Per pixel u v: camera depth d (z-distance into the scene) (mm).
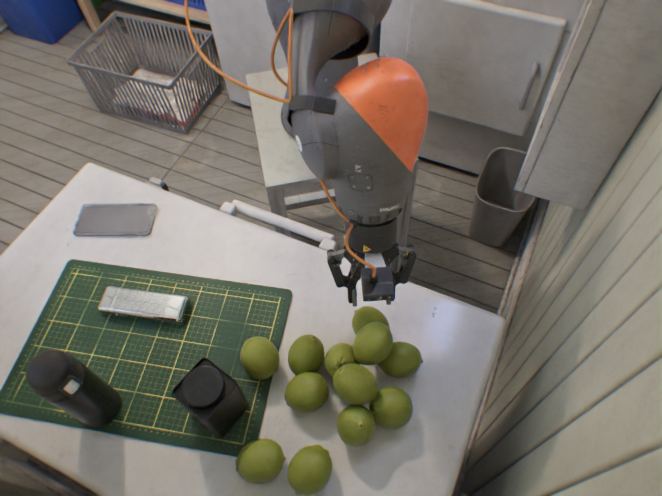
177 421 830
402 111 601
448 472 775
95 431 831
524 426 884
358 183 654
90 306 950
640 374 479
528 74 1646
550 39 1527
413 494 761
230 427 815
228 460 798
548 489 624
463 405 827
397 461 786
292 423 824
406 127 612
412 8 1641
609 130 907
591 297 763
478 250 1980
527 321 1307
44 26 2698
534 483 693
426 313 916
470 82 1763
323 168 628
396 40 1801
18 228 2134
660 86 808
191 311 935
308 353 821
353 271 799
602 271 756
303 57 618
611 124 896
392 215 697
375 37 1949
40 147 2383
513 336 1468
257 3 1925
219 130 2390
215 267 987
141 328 921
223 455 802
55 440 826
